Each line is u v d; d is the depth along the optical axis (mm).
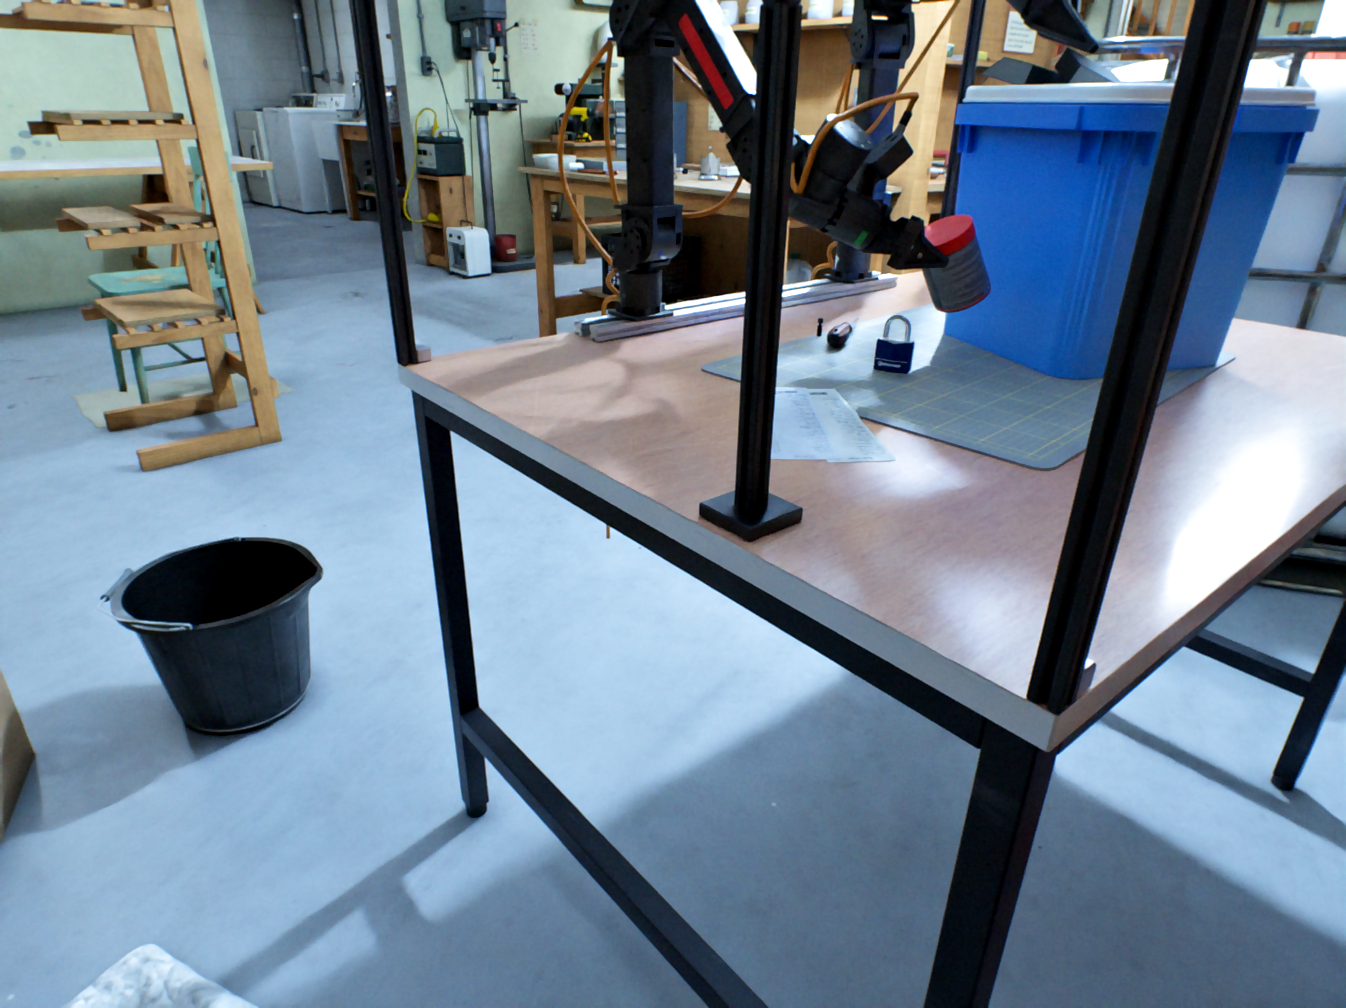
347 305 4765
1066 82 1012
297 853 1308
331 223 7863
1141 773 1490
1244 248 1022
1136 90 881
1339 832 1374
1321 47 1632
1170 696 1687
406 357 1055
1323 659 1355
